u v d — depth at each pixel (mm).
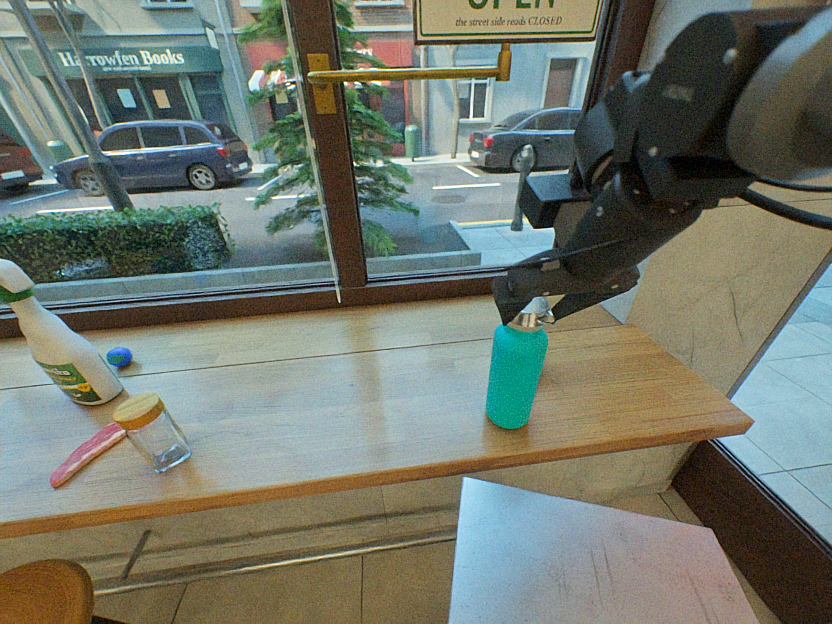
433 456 449
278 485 421
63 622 496
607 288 295
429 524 1083
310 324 750
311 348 671
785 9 120
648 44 585
